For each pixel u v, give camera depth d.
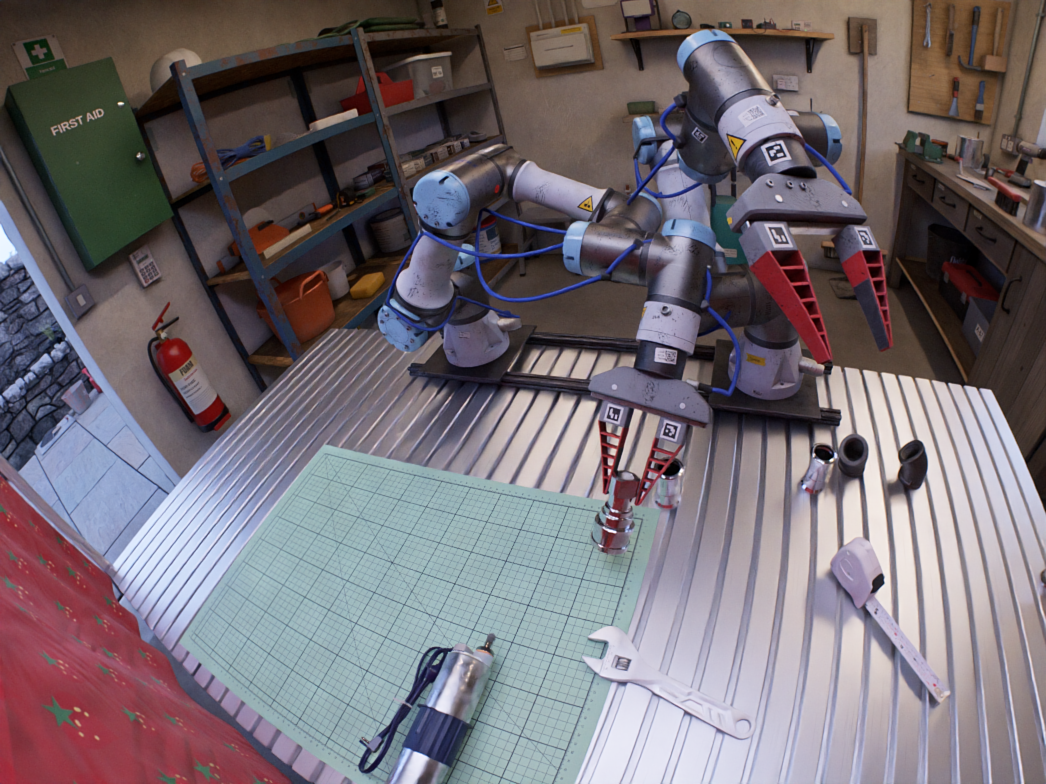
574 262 0.496
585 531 0.573
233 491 0.766
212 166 1.103
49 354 3.600
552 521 0.595
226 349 1.712
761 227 0.258
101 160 0.932
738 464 0.615
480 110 2.717
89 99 0.822
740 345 0.658
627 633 0.459
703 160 0.393
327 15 1.703
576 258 0.491
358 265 2.373
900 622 0.364
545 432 0.730
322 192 2.043
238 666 0.483
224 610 0.557
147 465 2.355
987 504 0.417
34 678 0.156
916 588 0.385
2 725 0.108
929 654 0.323
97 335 1.157
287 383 1.027
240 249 1.308
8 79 0.642
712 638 0.430
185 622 0.547
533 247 3.253
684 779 0.322
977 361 1.192
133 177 1.057
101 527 1.966
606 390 0.488
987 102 1.302
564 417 0.747
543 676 0.438
